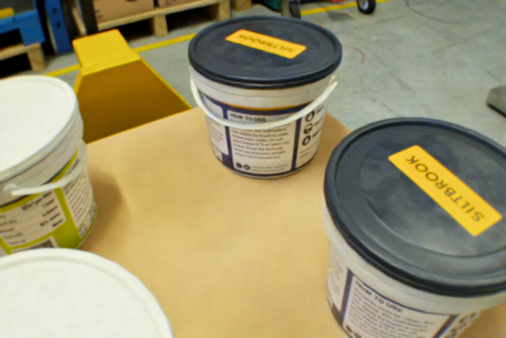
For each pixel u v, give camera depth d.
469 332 0.471
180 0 2.018
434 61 1.882
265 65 0.567
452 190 0.383
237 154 0.656
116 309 0.292
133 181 0.682
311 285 0.533
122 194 0.659
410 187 0.387
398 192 0.382
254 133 0.613
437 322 0.364
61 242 0.536
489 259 0.322
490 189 0.383
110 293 0.303
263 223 0.614
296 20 0.692
